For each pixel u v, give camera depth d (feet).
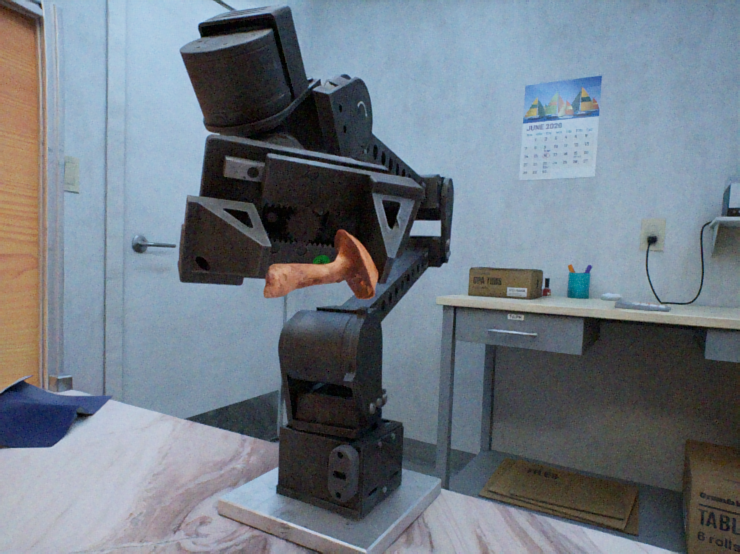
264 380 8.474
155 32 6.285
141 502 1.666
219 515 1.604
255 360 8.247
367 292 0.878
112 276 5.962
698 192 6.174
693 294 6.238
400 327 8.248
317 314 1.540
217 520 1.573
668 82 6.287
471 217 7.588
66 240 5.522
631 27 6.466
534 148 7.102
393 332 8.317
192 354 7.129
